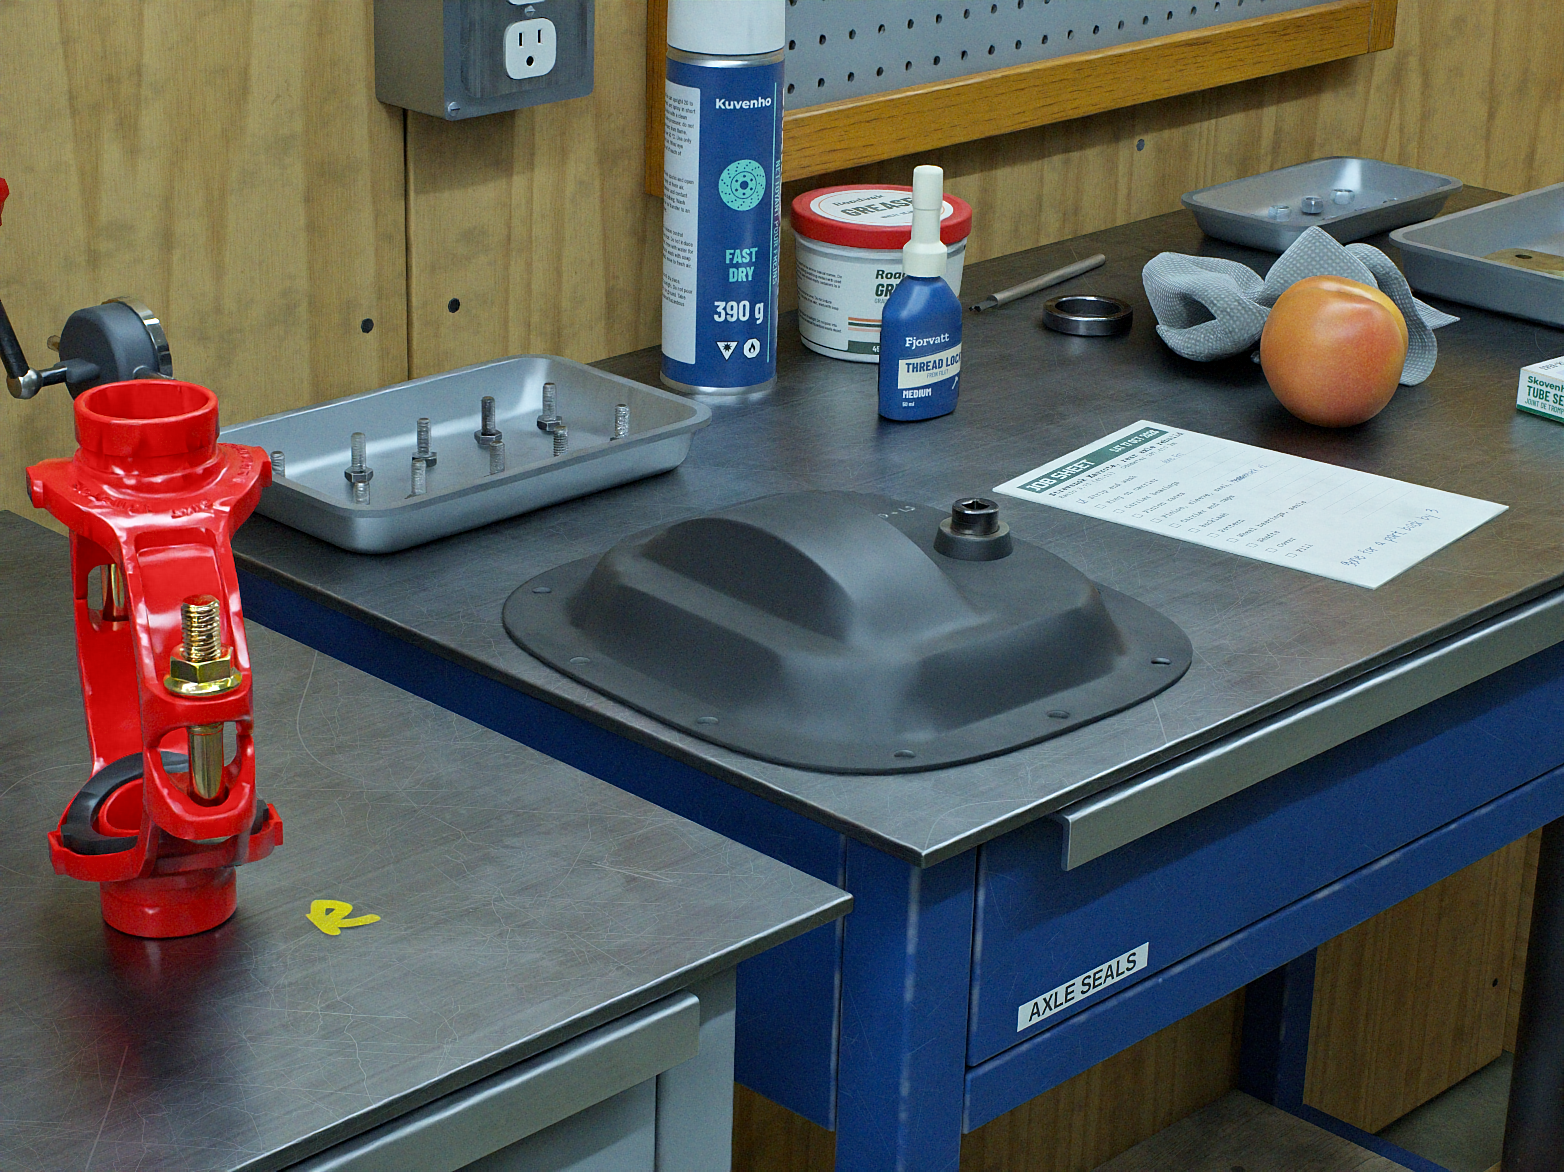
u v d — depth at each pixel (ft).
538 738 4.697
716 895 3.903
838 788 4.206
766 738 4.331
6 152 4.947
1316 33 7.185
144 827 3.553
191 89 5.163
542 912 3.848
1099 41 6.696
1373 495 5.350
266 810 3.817
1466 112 7.943
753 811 4.395
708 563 4.607
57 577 4.845
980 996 4.380
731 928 3.822
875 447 5.533
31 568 4.877
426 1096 3.464
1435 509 5.292
